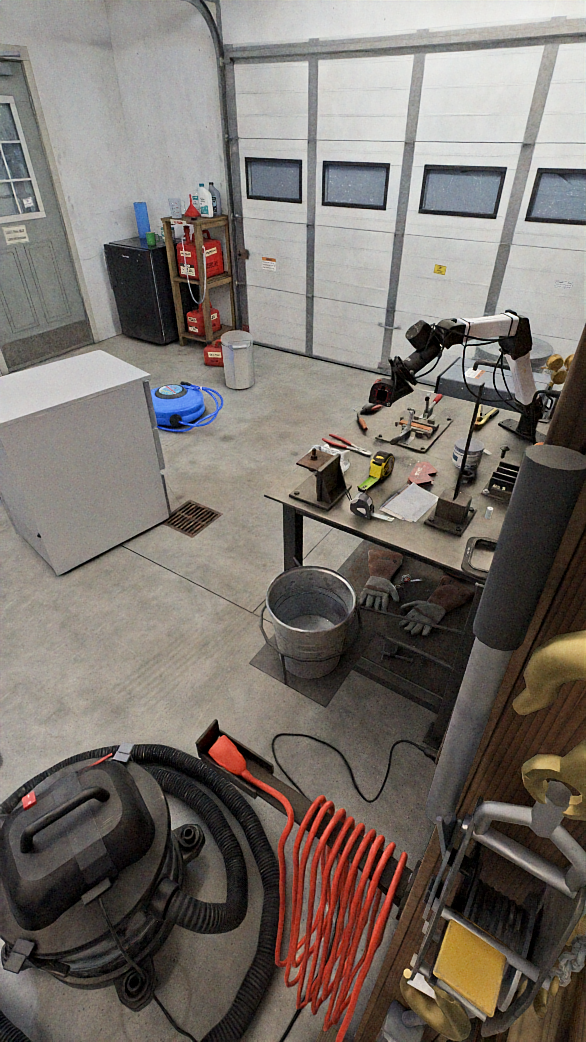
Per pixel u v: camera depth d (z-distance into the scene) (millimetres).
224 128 4081
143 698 1994
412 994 546
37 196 4231
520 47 2949
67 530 2423
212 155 4349
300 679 1545
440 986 450
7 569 2566
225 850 1536
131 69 4355
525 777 268
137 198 4994
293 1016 1299
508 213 3373
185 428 3724
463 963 320
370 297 4176
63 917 1089
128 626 2275
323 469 1483
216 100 4093
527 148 3152
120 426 2383
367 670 1853
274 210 4241
